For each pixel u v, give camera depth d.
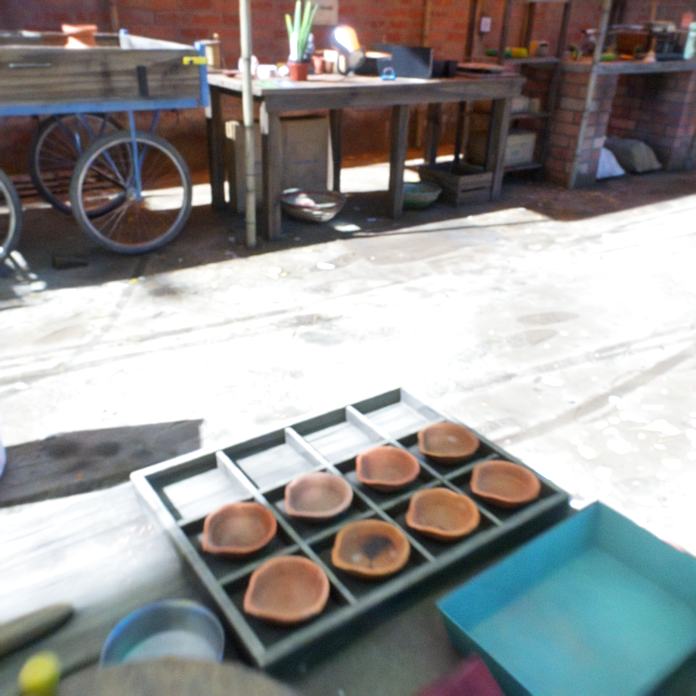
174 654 0.439
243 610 0.468
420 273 3.327
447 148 6.301
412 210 4.350
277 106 3.372
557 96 4.976
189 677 0.321
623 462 1.983
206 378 2.331
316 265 3.370
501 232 3.987
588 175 5.082
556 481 1.891
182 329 2.668
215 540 0.509
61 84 2.814
